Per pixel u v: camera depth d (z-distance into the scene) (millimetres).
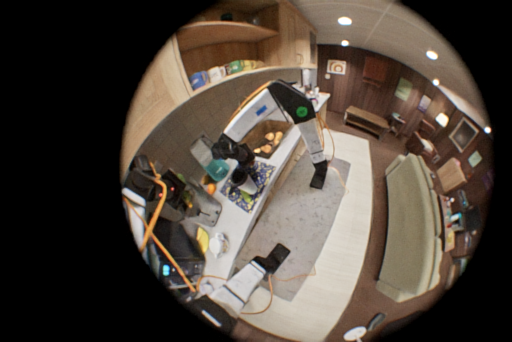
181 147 298
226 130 203
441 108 947
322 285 634
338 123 2585
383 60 1159
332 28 567
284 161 622
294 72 1222
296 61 718
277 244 317
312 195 463
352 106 2462
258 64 468
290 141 712
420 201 544
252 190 442
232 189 476
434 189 1209
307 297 522
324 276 715
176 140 251
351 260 817
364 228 1058
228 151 249
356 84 2057
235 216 387
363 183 1477
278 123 953
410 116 1906
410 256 351
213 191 434
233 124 201
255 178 525
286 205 432
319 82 2380
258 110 196
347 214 1200
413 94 1373
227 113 587
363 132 2366
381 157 1826
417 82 1040
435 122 1394
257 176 533
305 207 428
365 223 1098
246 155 377
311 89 2663
